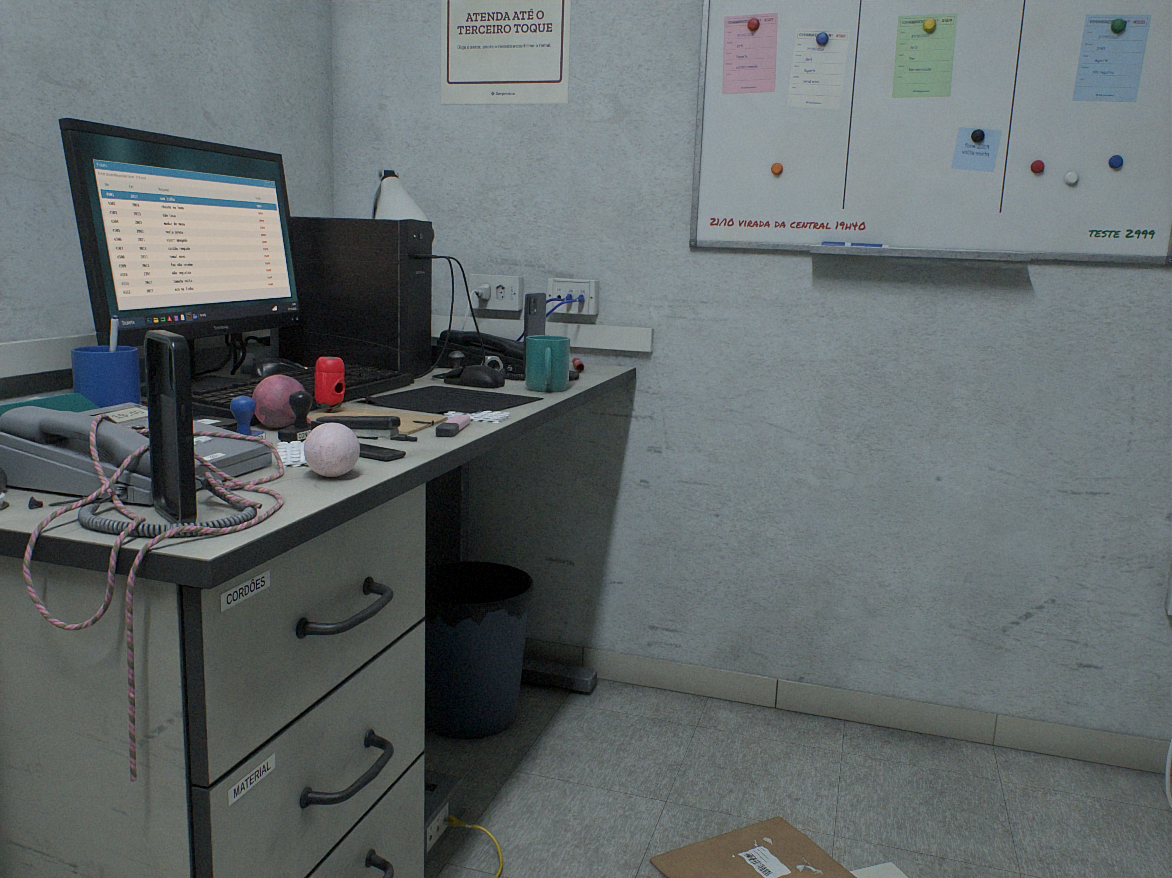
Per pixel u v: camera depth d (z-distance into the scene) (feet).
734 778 6.095
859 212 6.270
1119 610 6.255
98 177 4.351
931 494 6.477
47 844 2.959
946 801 5.924
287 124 6.762
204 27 5.878
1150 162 5.740
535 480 7.318
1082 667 6.383
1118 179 5.804
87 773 2.857
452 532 7.234
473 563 6.992
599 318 6.949
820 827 5.610
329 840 3.419
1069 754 6.478
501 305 7.029
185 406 2.715
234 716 2.821
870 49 6.084
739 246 6.521
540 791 5.874
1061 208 5.921
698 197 6.550
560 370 5.567
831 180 6.287
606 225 6.817
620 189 6.743
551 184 6.883
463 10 6.851
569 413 7.143
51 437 3.186
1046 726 6.491
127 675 2.745
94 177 4.328
